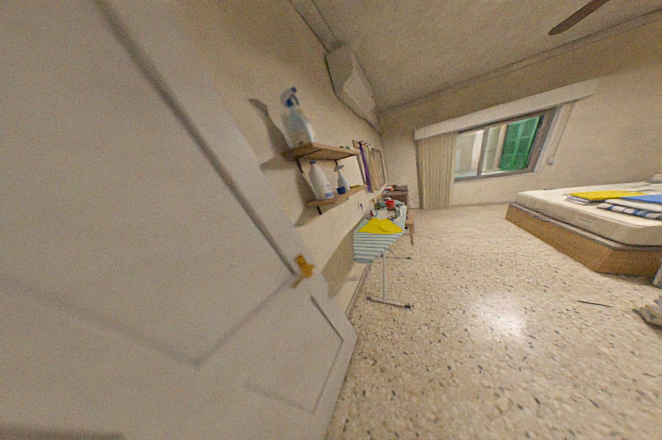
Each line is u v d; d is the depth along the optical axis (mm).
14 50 173
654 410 563
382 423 651
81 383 193
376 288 1400
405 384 753
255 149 557
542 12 1211
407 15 1024
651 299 908
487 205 2923
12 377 161
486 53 1594
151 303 253
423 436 601
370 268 1706
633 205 1019
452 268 1466
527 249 1527
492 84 2084
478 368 759
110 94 227
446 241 1954
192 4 413
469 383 716
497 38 1404
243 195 383
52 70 191
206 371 303
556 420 581
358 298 1327
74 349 190
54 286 187
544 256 1395
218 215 344
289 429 479
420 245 1978
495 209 2662
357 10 932
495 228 2039
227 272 355
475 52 1543
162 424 250
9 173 169
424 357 842
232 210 371
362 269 1563
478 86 2139
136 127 247
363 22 1013
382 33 1123
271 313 440
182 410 271
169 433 256
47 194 186
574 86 1780
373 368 837
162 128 273
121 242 230
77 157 203
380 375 803
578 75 1813
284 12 734
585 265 1209
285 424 467
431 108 2448
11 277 167
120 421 216
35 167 180
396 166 3158
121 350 219
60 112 194
